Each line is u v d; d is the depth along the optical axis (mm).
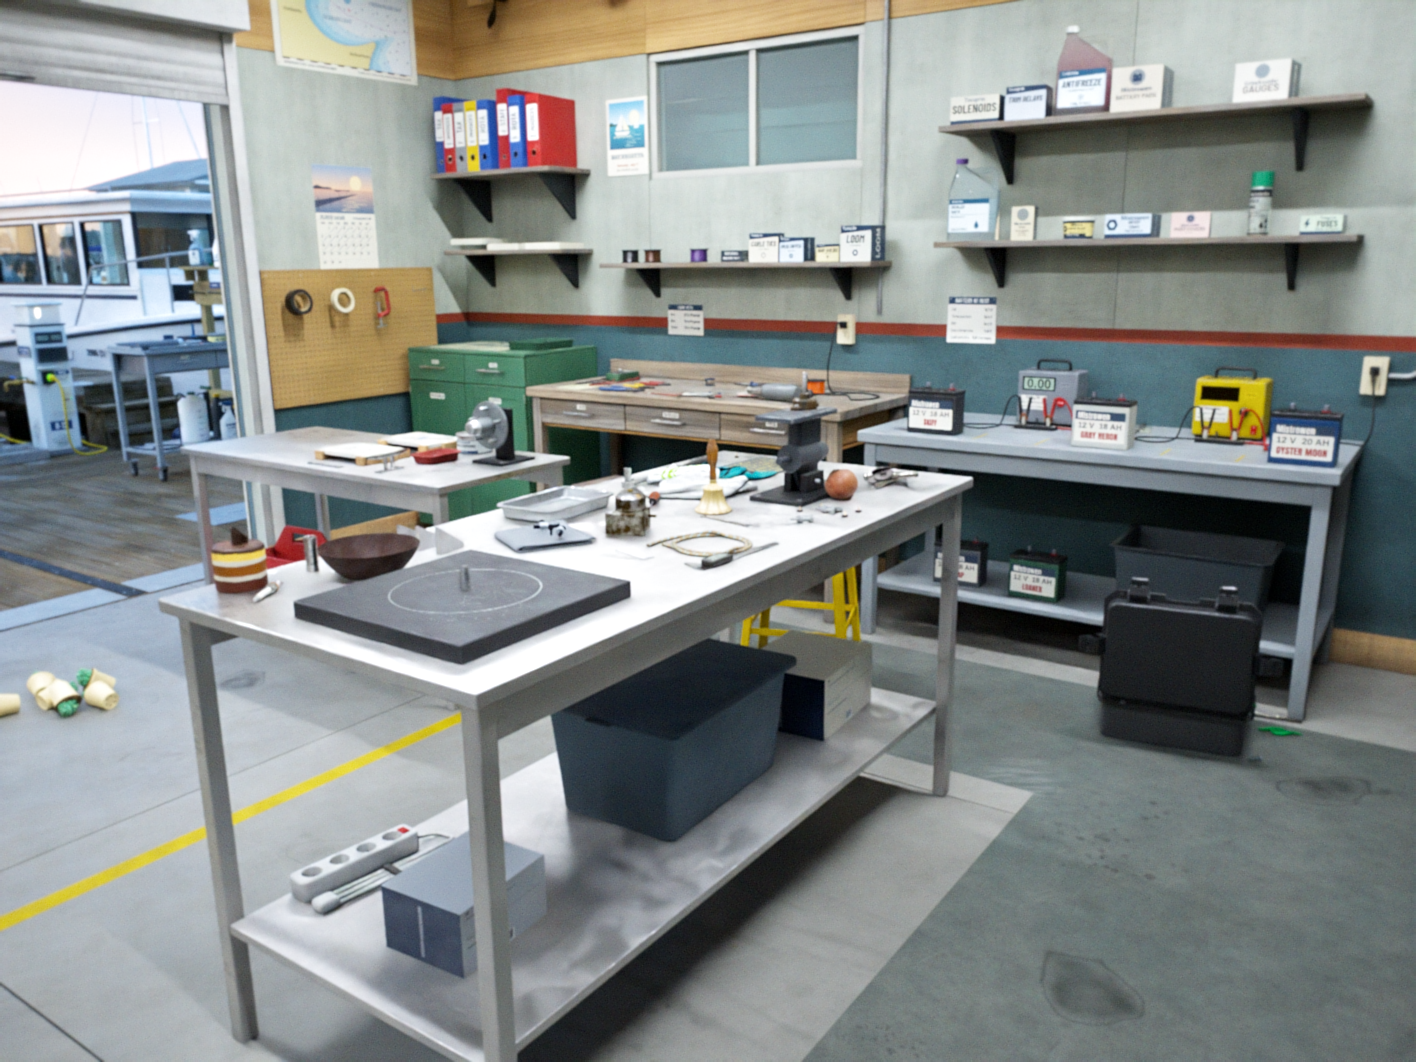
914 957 2292
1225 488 3406
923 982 2213
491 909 1553
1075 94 3840
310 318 5196
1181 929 2375
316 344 5240
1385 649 3800
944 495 2652
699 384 5069
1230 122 3760
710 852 2224
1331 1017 2098
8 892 2569
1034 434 3943
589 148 5326
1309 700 3571
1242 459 3426
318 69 5084
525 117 5183
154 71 4410
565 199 5376
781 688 2546
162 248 12874
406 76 5486
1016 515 4472
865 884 2559
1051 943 2332
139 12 4235
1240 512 3989
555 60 5336
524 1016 1750
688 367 5228
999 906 2467
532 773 2575
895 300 4584
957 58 4240
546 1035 2075
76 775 3152
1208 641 3075
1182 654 3114
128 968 2287
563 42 5288
